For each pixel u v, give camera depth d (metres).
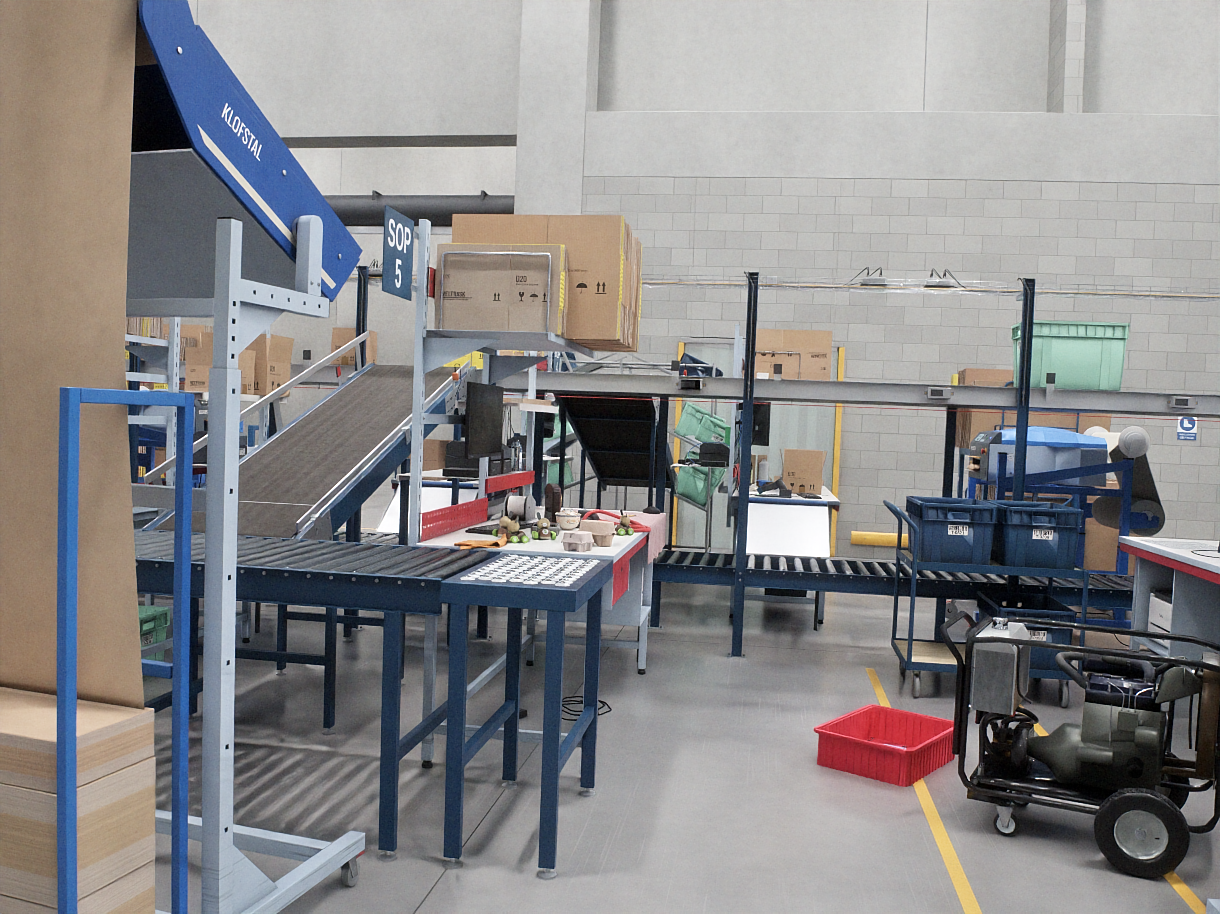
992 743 3.802
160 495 2.412
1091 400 5.984
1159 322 11.010
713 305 11.735
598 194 11.887
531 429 5.890
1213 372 10.944
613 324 4.098
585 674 3.854
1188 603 4.791
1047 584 6.198
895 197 11.385
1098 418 8.212
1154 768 3.440
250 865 2.556
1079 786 3.612
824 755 4.307
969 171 11.253
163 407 7.970
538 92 11.948
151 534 3.934
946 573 6.385
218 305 2.356
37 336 2.238
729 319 11.714
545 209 11.988
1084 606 5.282
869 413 11.518
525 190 12.015
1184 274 10.952
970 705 3.607
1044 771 3.768
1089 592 6.026
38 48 2.219
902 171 11.362
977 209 11.256
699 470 9.992
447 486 7.808
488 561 3.664
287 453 5.011
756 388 6.278
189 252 2.725
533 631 5.887
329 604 3.252
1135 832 3.279
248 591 3.292
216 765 2.391
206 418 8.081
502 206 12.729
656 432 8.009
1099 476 6.876
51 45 2.208
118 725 2.207
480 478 4.945
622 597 5.202
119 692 2.294
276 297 2.521
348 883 3.005
